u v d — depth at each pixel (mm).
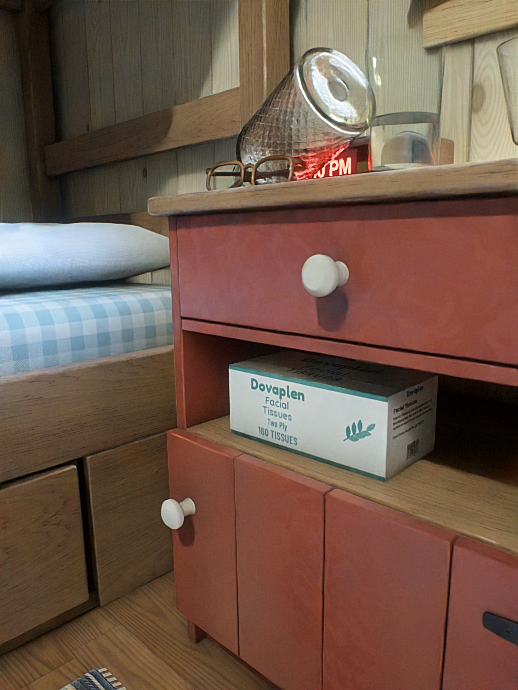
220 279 614
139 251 1058
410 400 560
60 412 768
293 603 581
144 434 877
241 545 630
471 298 413
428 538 450
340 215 487
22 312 783
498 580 411
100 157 1417
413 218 437
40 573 763
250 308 587
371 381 583
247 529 618
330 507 523
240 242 583
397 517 478
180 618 832
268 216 548
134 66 1366
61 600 792
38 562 759
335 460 581
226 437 674
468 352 421
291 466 585
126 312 891
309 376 610
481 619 426
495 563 411
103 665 738
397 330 463
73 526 792
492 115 778
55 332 804
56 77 1656
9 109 1639
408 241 443
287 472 575
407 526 464
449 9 781
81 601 817
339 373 620
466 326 419
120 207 1509
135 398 856
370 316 480
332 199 470
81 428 794
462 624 439
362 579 508
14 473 730
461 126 812
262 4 930
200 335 709
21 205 1703
